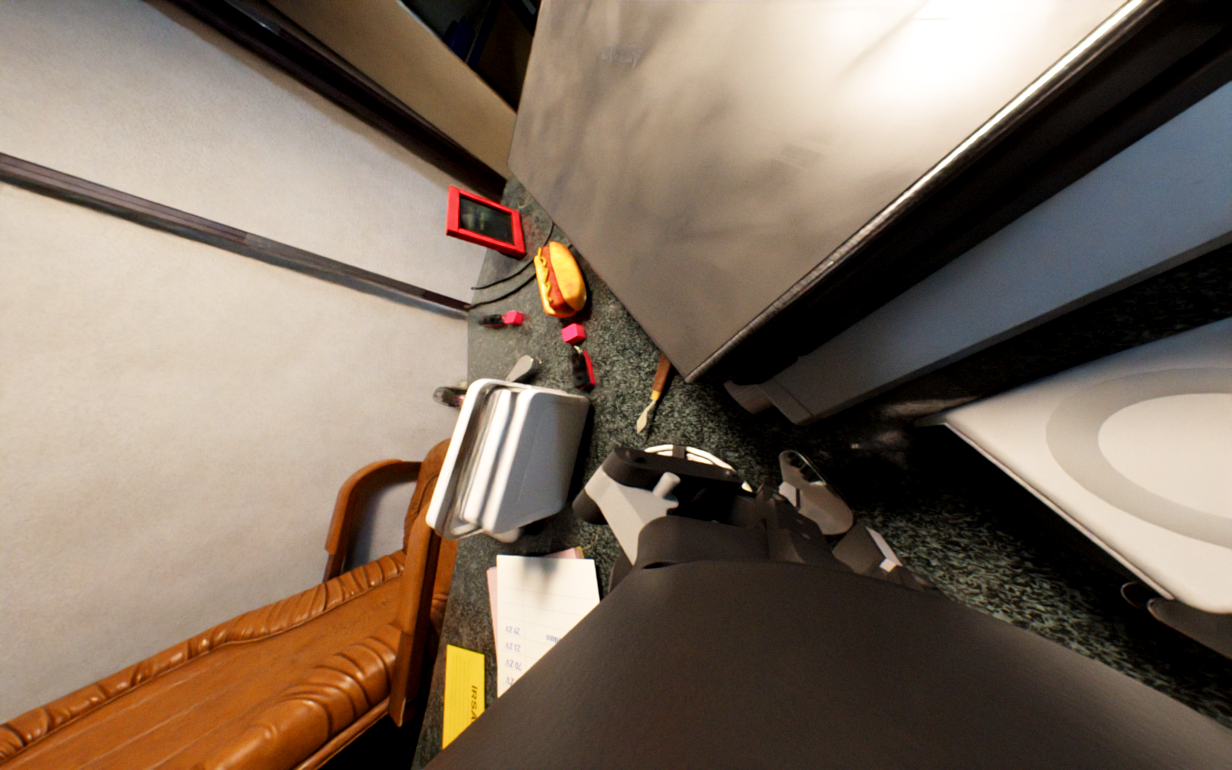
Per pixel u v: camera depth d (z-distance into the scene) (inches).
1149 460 3.50
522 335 18.53
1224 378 3.37
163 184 31.61
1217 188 4.31
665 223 5.62
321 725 20.01
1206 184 4.37
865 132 3.19
